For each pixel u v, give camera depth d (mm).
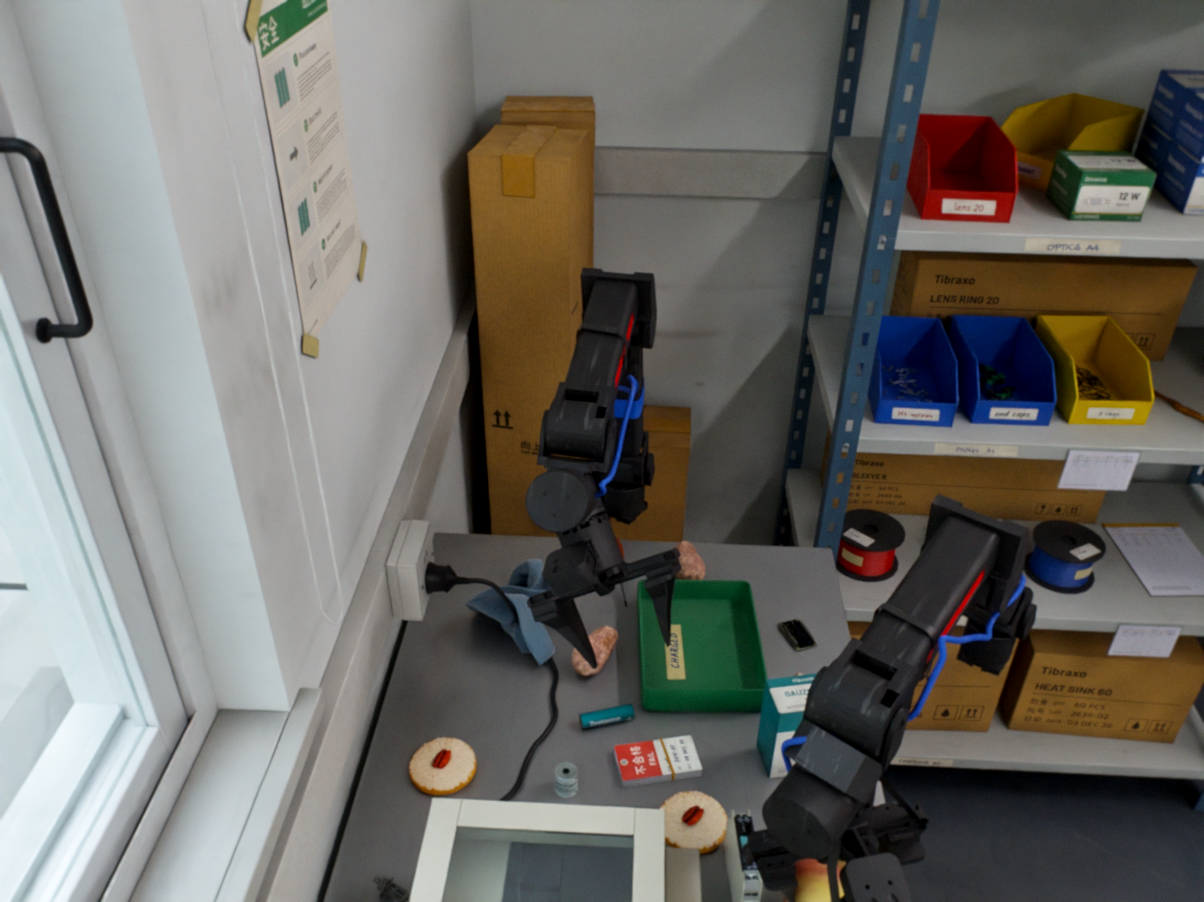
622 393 1350
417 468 1338
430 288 1481
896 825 940
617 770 1162
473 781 1147
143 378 742
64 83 624
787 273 1949
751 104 1774
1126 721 2015
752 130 1799
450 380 1531
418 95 1358
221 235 748
